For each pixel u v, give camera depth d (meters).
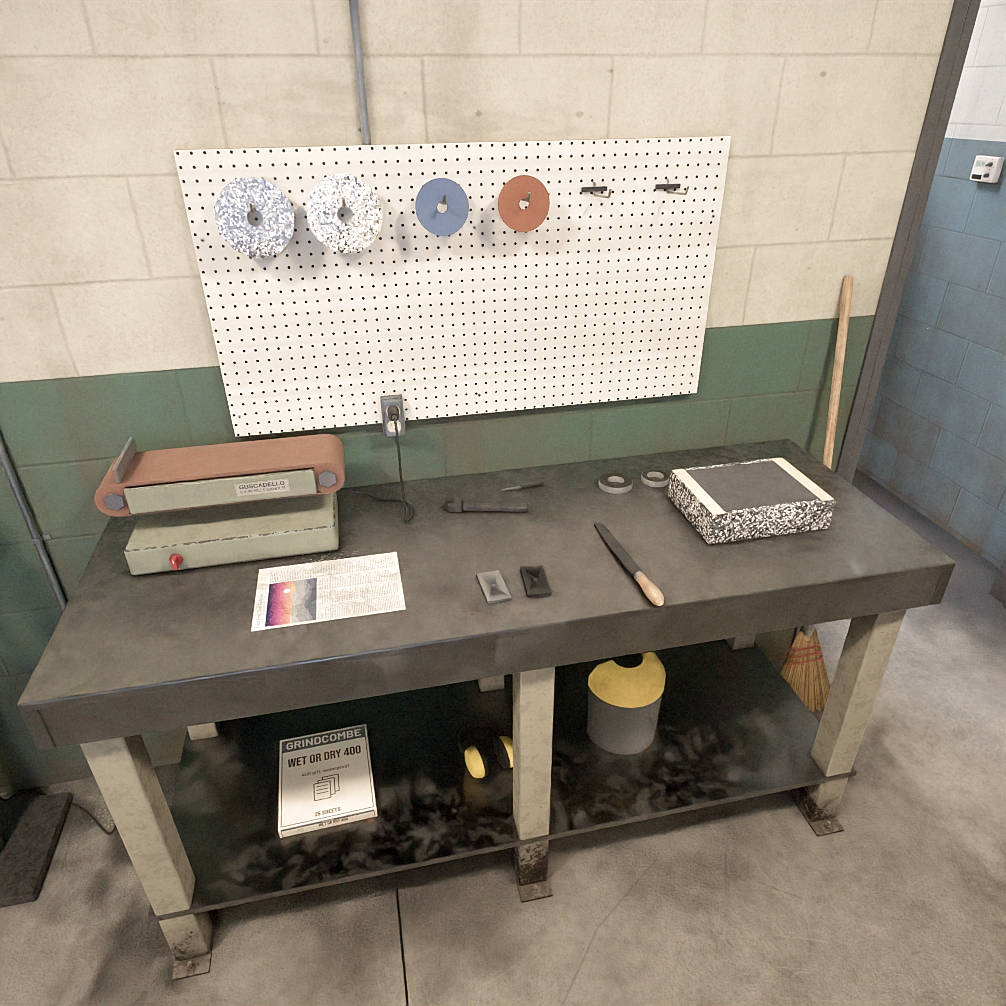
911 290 3.350
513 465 1.950
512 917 1.788
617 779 1.904
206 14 1.333
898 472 3.569
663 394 1.913
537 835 1.757
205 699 1.291
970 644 2.643
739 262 1.802
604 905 1.812
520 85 1.502
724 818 2.024
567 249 1.668
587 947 1.724
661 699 2.151
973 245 2.994
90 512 1.757
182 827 1.792
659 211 1.670
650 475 1.894
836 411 1.991
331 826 1.789
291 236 1.460
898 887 1.845
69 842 1.980
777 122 1.653
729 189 1.706
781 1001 1.618
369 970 1.684
